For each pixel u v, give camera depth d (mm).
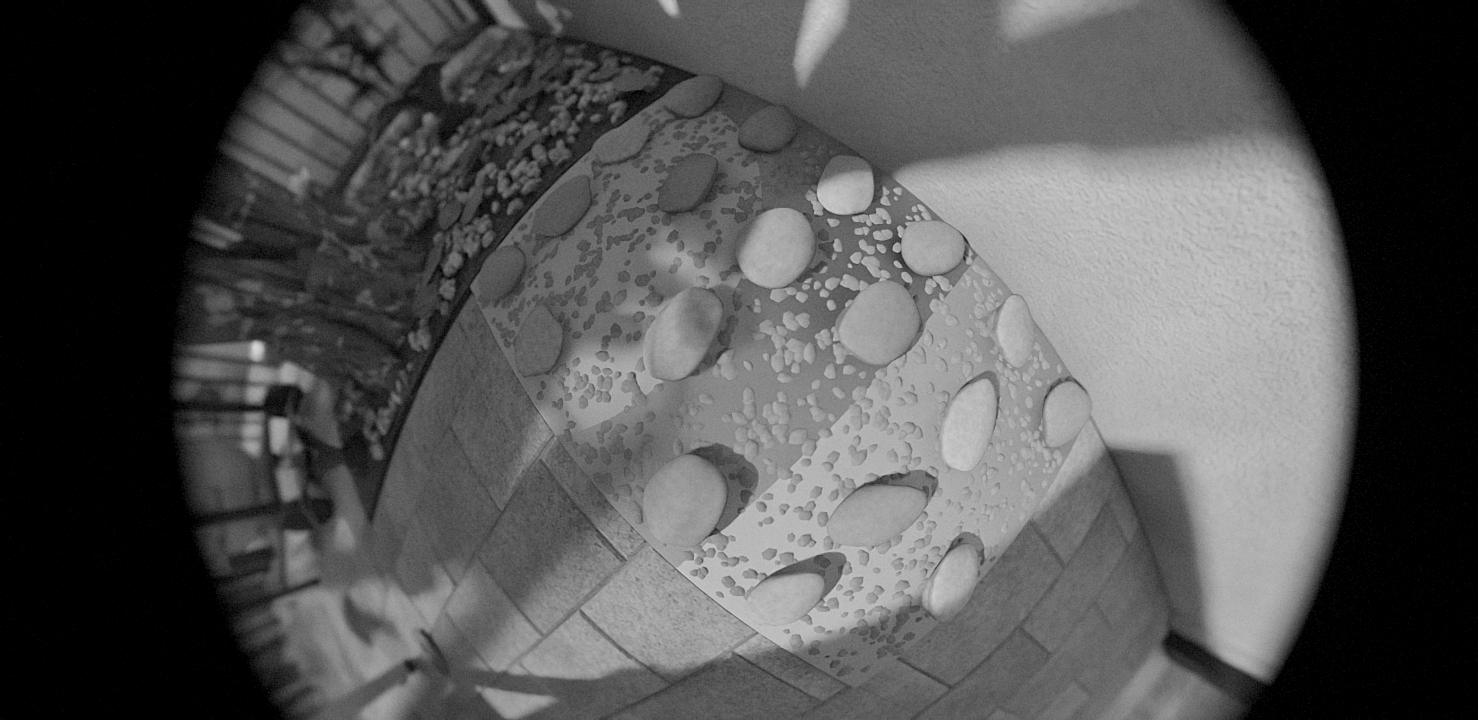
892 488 247
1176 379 133
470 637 261
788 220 261
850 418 274
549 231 288
